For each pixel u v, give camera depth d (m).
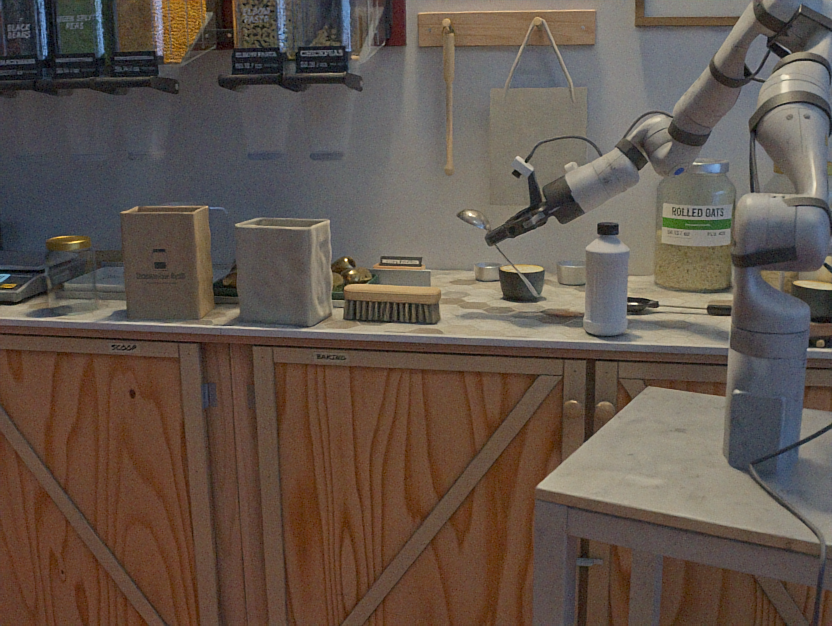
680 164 1.610
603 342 1.580
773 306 1.154
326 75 1.760
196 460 1.786
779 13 1.362
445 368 1.655
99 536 1.875
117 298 1.919
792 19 1.354
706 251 1.902
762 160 1.994
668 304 1.830
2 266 1.973
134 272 1.755
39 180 2.313
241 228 1.698
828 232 1.132
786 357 1.162
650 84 2.002
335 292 1.837
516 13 2.003
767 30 1.391
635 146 1.634
